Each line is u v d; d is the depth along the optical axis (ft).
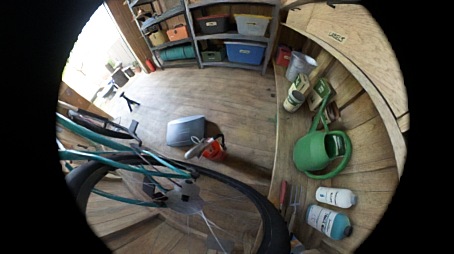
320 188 1.056
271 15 2.148
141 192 1.598
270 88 3.350
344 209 0.620
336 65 1.456
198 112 2.856
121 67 5.554
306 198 1.063
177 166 1.616
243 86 3.392
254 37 2.383
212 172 1.874
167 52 3.638
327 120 1.306
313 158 0.974
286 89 2.289
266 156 2.184
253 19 2.580
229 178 1.733
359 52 0.181
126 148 1.049
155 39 2.702
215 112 2.838
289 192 1.177
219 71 3.960
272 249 0.248
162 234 0.846
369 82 0.170
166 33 2.716
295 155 1.396
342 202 0.519
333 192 0.749
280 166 1.394
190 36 2.642
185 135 2.185
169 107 3.016
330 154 0.941
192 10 2.307
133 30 2.215
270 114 2.771
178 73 4.155
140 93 3.667
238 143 2.368
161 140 2.409
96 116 0.989
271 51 3.751
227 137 2.451
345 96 1.281
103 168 0.353
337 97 1.549
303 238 0.672
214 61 3.725
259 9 2.117
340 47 0.321
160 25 2.817
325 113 1.372
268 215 0.672
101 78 6.940
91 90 3.956
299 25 0.904
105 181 0.984
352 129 1.054
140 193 1.576
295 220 0.897
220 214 1.543
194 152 1.007
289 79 2.461
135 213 0.931
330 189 0.848
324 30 0.428
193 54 3.675
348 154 0.530
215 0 1.408
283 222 0.508
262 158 2.165
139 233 0.560
